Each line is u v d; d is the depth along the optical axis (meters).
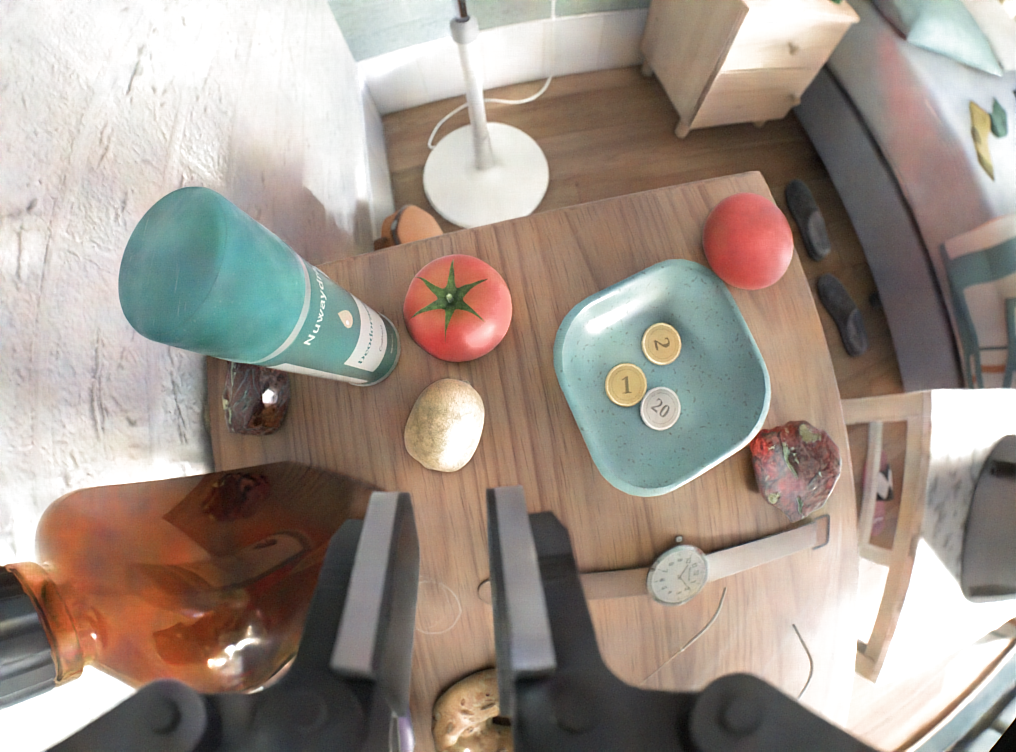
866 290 0.880
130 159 0.235
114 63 0.218
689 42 0.871
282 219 0.480
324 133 0.709
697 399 0.203
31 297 0.146
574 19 1.040
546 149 1.194
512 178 1.144
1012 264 0.314
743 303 0.218
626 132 1.169
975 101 0.428
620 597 0.179
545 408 0.223
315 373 0.173
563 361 0.207
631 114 1.185
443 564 0.206
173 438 0.230
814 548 0.160
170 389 0.241
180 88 0.299
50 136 0.164
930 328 0.586
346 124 0.877
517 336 0.238
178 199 0.100
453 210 1.155
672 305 0.219
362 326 0.186
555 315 0.238
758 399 0.182
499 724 0.165
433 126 1.287
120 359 0.202
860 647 0.214
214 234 0.094
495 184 1.143
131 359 0.212
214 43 0.360
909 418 0.276
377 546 0.057
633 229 0.245
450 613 0.195
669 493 0.196
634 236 0.243
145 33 0.249
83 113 0.190
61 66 0.168
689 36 0.859
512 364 0.234
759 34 0.671
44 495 0.125
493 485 0.215
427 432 0.185
